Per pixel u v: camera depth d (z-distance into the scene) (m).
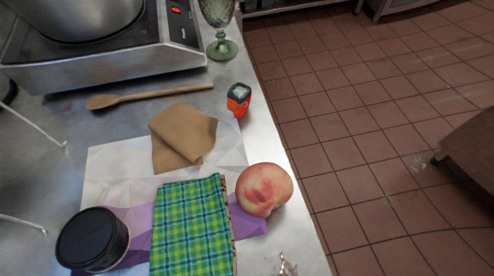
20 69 0.552
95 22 0.545
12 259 0.425
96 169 0.503
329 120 1.659
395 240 1.238
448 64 1.879
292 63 1.982
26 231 0.446
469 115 1.623
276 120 1.682
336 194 1.381
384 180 1.411
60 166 0.515
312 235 0.417
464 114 1.629
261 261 0.399
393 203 1.337
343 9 2.352
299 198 0.452
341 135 1.590
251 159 0.501
